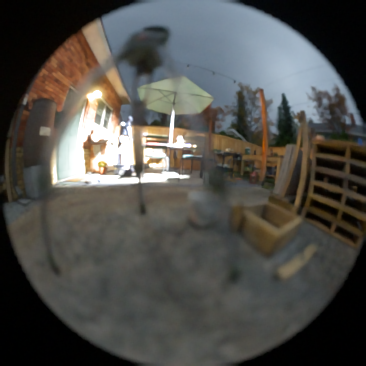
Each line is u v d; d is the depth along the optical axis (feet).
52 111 1.425
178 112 11.188
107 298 0.492
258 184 7.560
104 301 0.438
